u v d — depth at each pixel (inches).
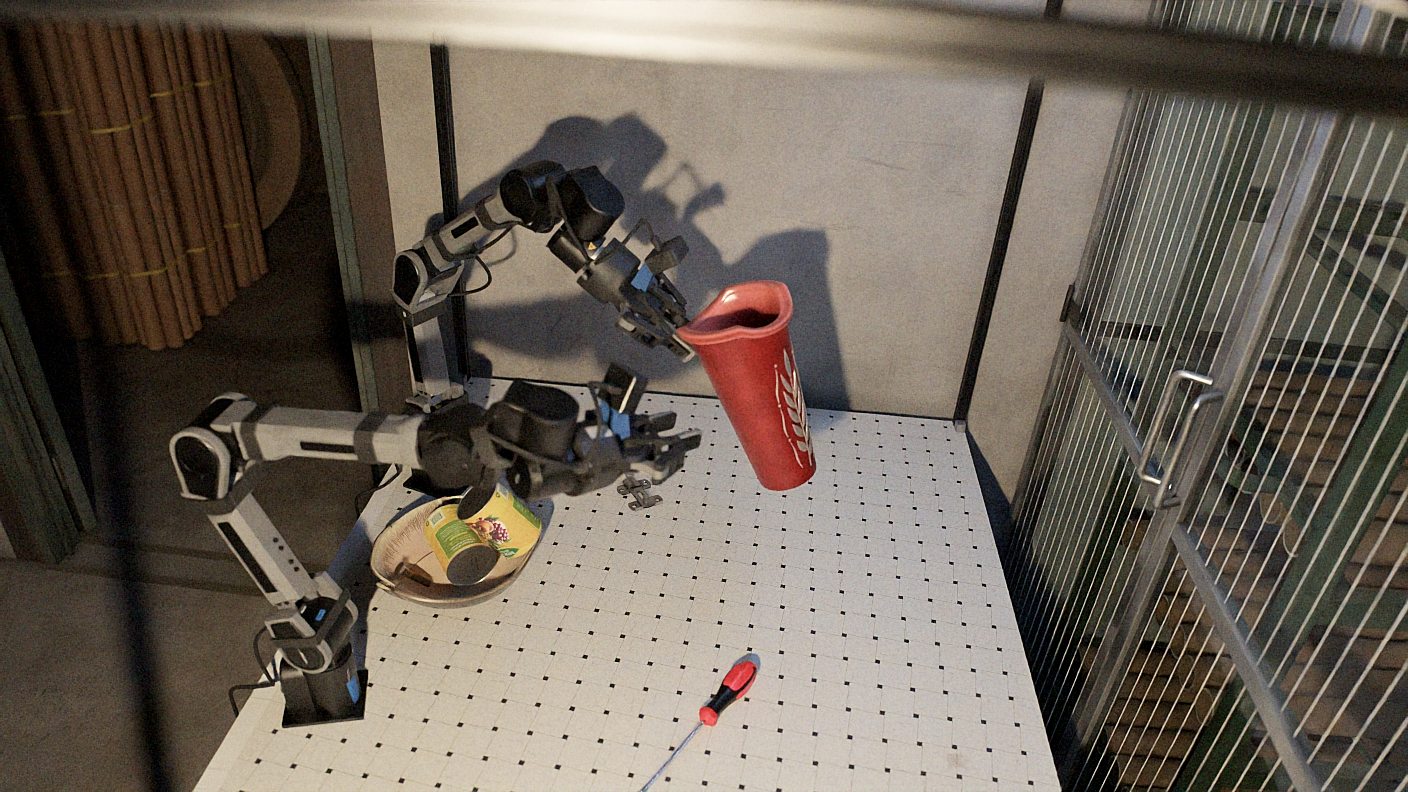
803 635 52.33
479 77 63.06
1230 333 42.92
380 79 63.66
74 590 89.35
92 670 81.24
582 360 74.14
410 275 52.07
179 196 128.94
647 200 66.72
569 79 62.66
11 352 84.88
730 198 66.12
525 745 44.98
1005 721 47.85
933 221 65.72
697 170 65.25
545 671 49.02
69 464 92.14
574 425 35.40
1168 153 52.18
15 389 84.45
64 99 112.29
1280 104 10.95
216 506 38.20
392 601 52.60
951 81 60.61
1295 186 38.57
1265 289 40.14
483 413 37.23
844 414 72.37
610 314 71.78
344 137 65.98
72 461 92.39
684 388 74.70
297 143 146.76
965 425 70.75
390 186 67.75
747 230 67.27
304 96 146.22
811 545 58.96
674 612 53.28
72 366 124.47
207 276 135.90
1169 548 47.61
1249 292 41.49
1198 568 43.92
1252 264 41.42
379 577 50.54
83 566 92.22
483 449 35.16
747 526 60.20
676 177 65.65
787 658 50.80
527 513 53.54
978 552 59.27
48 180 118.10
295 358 129.70
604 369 74.41
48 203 120.33
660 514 60.72
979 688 49.67
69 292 126.90
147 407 117.20
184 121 126.18
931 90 61.02
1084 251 63.85
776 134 63.46
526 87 63.17
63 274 125.36
